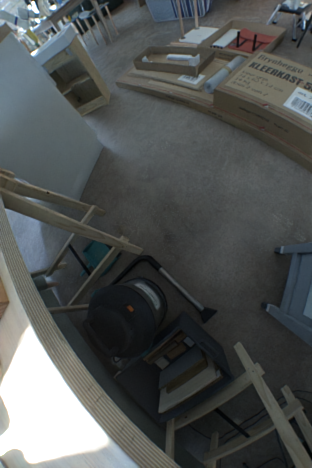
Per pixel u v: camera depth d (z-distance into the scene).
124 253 0.968
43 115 0.661
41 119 0.662
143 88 1.092
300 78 0.565
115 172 1.089
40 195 0.487
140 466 0.060
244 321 0.695
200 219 0.848
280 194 0.719
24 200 0.335
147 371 0.778
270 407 0.327
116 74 1.346
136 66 1.097
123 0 1.999
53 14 0.922
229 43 0.949
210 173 0.864
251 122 0.755
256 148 0.790
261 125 0.726
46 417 0.086
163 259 0.884
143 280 0.801
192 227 0.857
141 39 1.371
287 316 0.451
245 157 0.807
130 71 1.173
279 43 0.784
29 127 0.627
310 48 0.698
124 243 0.750
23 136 0.621
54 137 0.779
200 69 0.861
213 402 0.514
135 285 0.673
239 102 0.702
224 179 0.833
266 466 0.455
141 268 0.918
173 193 0.921
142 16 1.543
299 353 0.567
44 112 0.658
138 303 0.531
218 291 0.763
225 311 0.735
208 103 0.865
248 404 0.595
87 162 1.097
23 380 0.102
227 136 0.858
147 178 0.994
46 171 0.825
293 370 0.558
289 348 0.591
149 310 0.532
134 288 0.627
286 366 0.576
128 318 0.480
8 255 0.138
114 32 1.671
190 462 0.470
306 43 0.711
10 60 0.401
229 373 0.484
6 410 0.109
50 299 0.886
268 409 0.326
